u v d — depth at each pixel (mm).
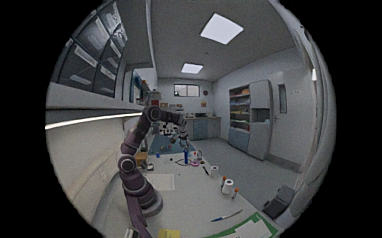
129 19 108
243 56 1532
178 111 3157
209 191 328
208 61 2061
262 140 1420
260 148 1450
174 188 353
